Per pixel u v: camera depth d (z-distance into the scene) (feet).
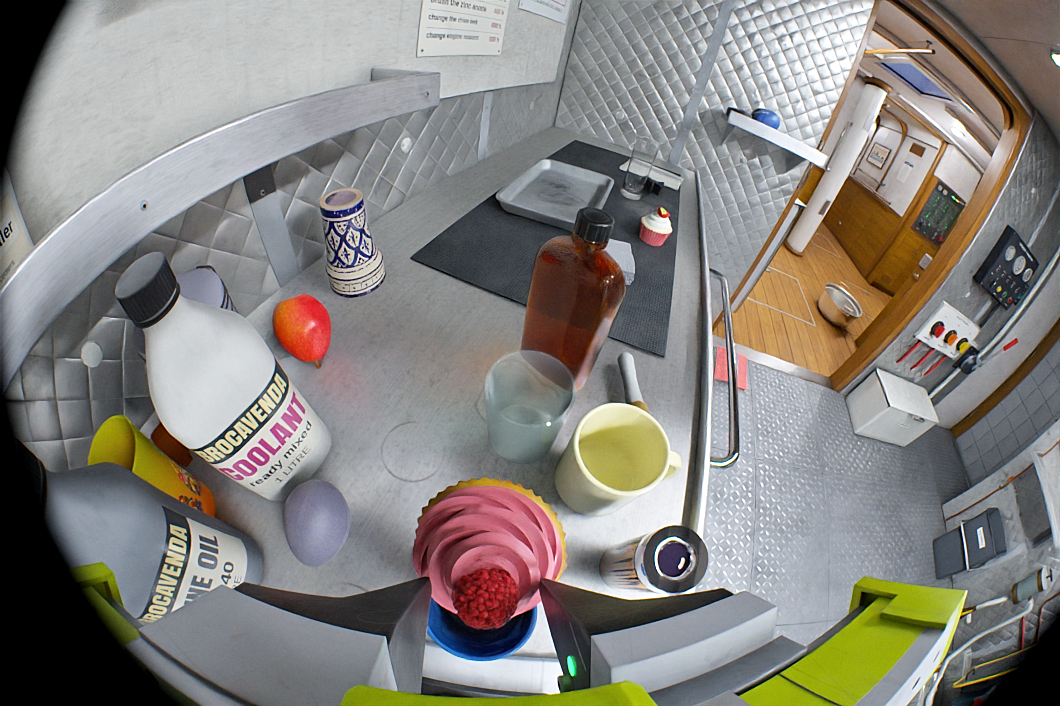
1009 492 1.744
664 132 3.904
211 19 0.394
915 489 3.661
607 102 3.881
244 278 1.001
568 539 0.814
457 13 1.527
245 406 0.464
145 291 0.241
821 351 6.416
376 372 1.085
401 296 1.399
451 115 2.104
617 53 3.468
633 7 3.065
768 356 5.900
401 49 1.320
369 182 1.626
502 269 1.689
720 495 3.605
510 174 2.663
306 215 1.268
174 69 0.365
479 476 0.911
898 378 4.628
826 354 6.372
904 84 5.065
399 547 0.671
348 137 1.338
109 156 0.251
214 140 0.447
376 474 0.814
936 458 4.256
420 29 1.348
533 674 0.454
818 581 2.576
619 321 1.586
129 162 0.335
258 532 0.514
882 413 4.189
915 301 3.936
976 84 2.330
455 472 0.900
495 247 1.821
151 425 0.502
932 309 3.757
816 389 5.436
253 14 0.532
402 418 0.985
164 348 0.296
